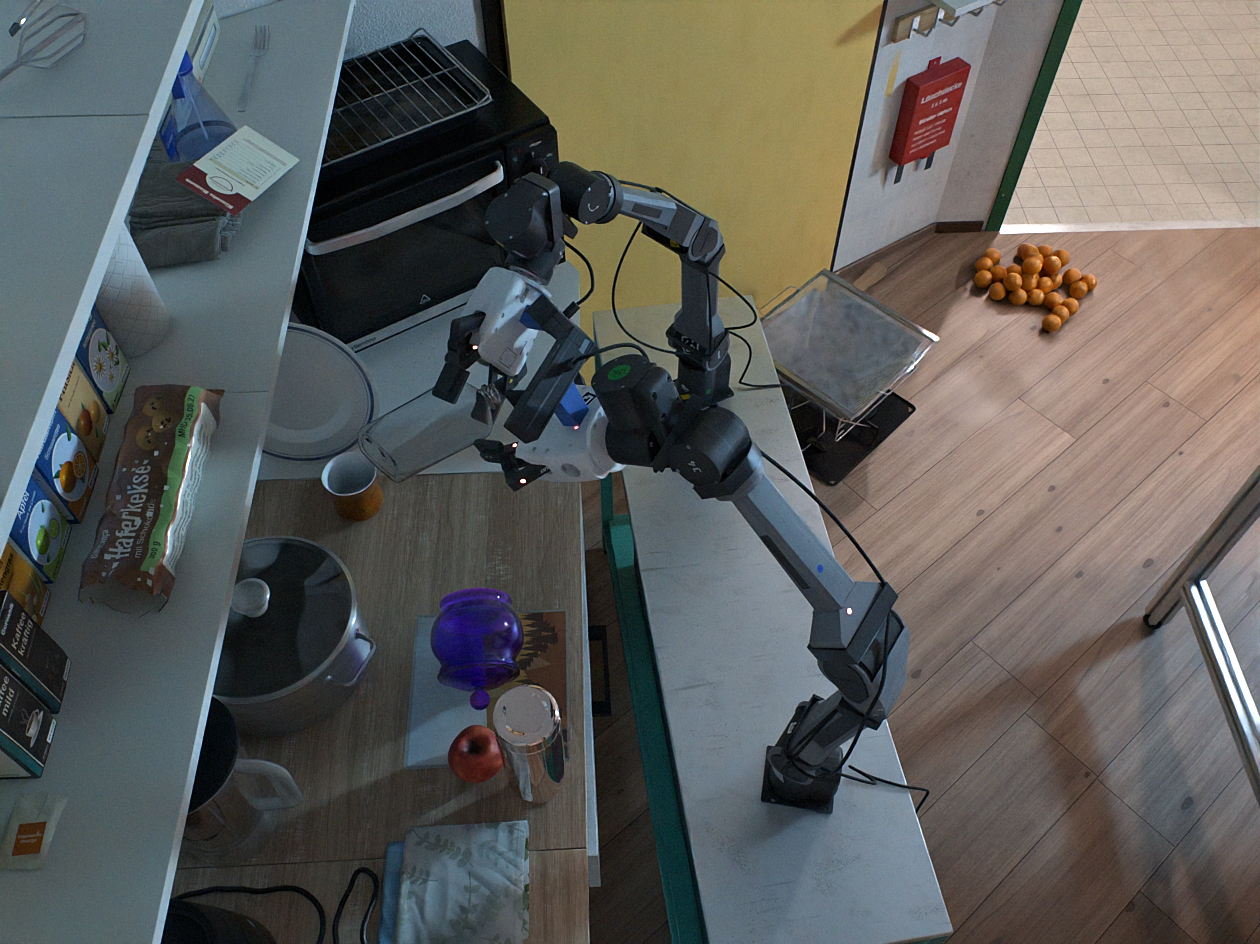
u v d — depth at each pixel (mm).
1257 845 2160
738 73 2283
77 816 879
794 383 2540
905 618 2463
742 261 2768
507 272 1186
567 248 2352
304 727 1404
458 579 1560
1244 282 3158
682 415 978
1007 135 3006
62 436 1018
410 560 1578
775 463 1006
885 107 2707
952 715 2320
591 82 2068
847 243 3047
